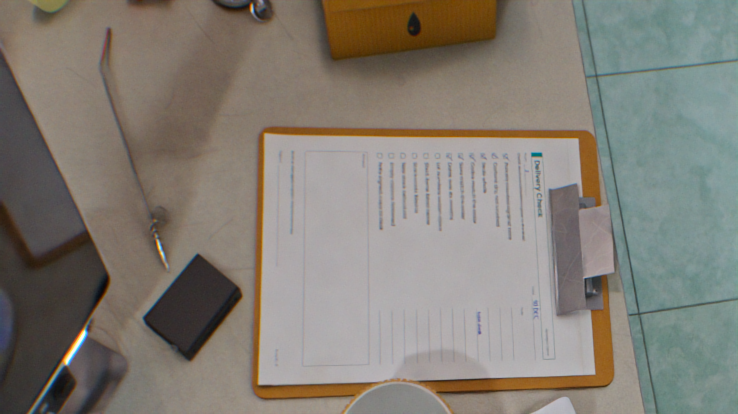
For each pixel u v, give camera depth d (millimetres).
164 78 1105
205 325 1013
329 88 1127
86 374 995
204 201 1068
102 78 1078
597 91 2103
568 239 1092
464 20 1140
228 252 1054
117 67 1102
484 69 1159
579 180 1126
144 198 1052
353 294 1052
